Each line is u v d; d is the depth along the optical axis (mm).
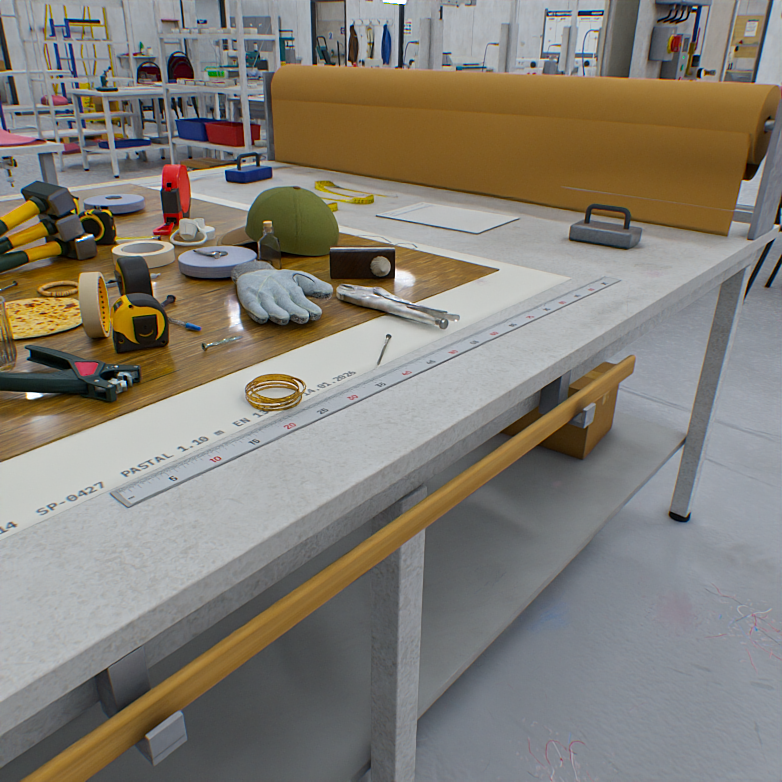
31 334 1014
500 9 13163
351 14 15408
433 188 2143
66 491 680
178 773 1060
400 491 824
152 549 604
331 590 676
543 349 1015
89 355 965
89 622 528
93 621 529
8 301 1159
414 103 2084
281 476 709
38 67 12764
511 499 1713
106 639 517
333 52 20954
